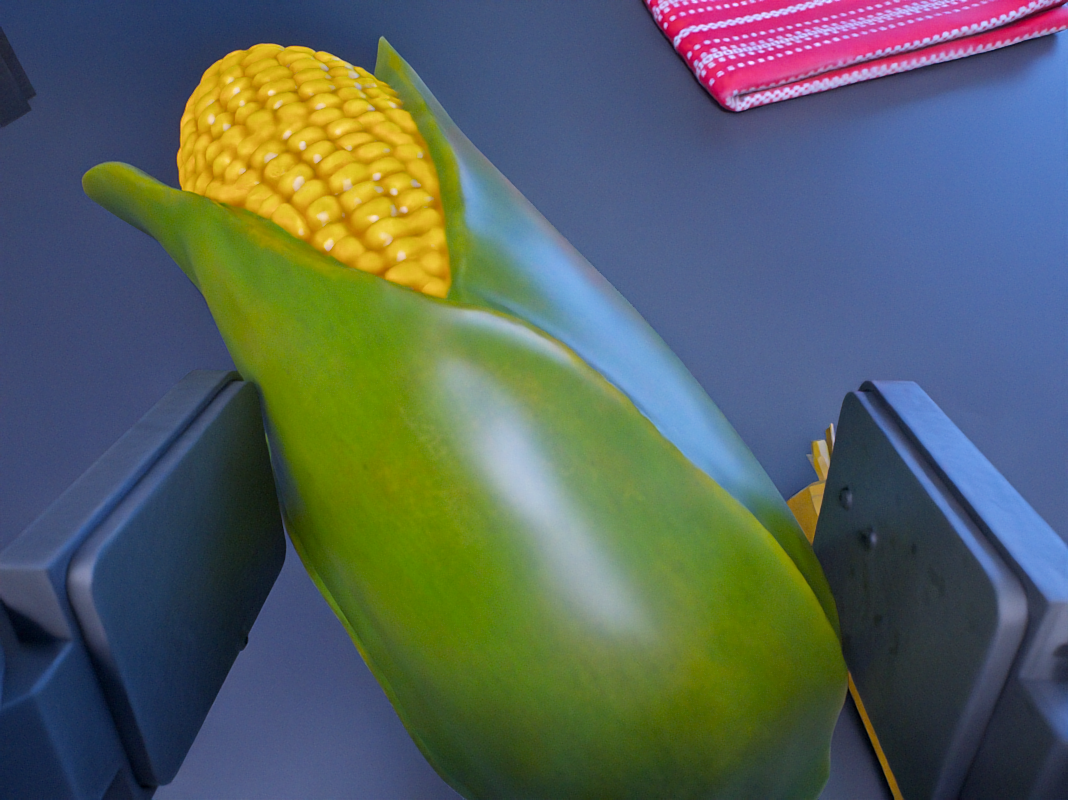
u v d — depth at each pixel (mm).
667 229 291
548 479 78
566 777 78
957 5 329
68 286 306
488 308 84
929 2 335
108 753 69
